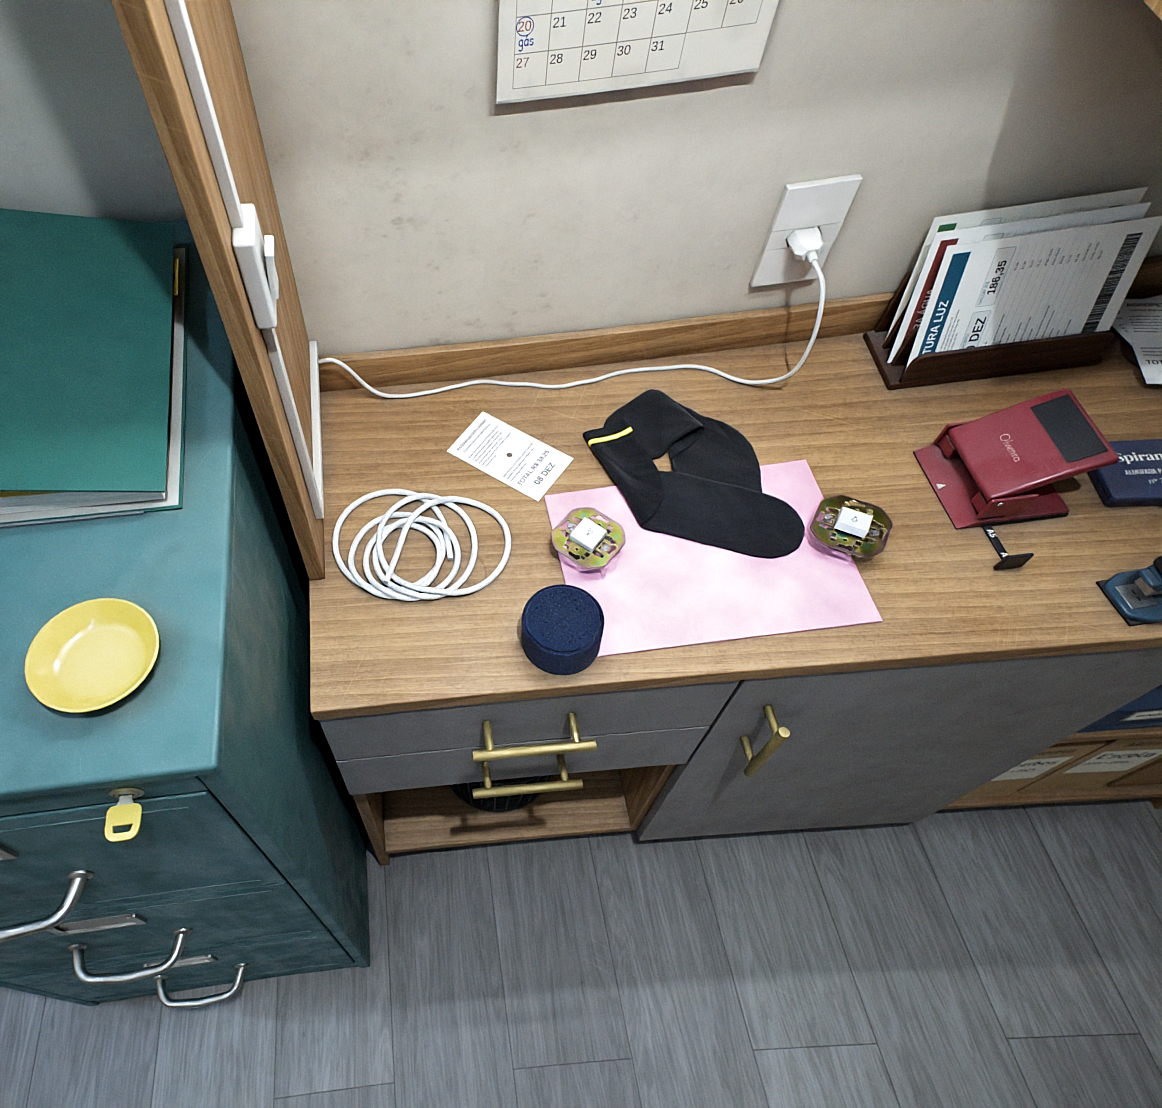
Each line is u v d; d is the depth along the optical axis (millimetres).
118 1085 1392
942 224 968
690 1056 1380
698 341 1073
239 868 811
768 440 1014
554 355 1066
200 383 752
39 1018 1446
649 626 890
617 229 939
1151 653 908
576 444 1024
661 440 1014
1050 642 869
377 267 949
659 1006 1415
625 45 776
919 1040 1388
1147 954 1446
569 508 972
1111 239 960
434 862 1538
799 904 1487
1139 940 1456
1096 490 957
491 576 923
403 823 1477
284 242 896
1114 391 1027
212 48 620
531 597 860
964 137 902
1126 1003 1412
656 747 1055
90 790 589
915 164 920
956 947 1452
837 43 808
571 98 817
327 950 1267
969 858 1521
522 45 766
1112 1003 1412
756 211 941
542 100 816
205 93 530
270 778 747
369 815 1264
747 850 1533
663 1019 1406
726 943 1459
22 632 628
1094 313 1009
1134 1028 1395
